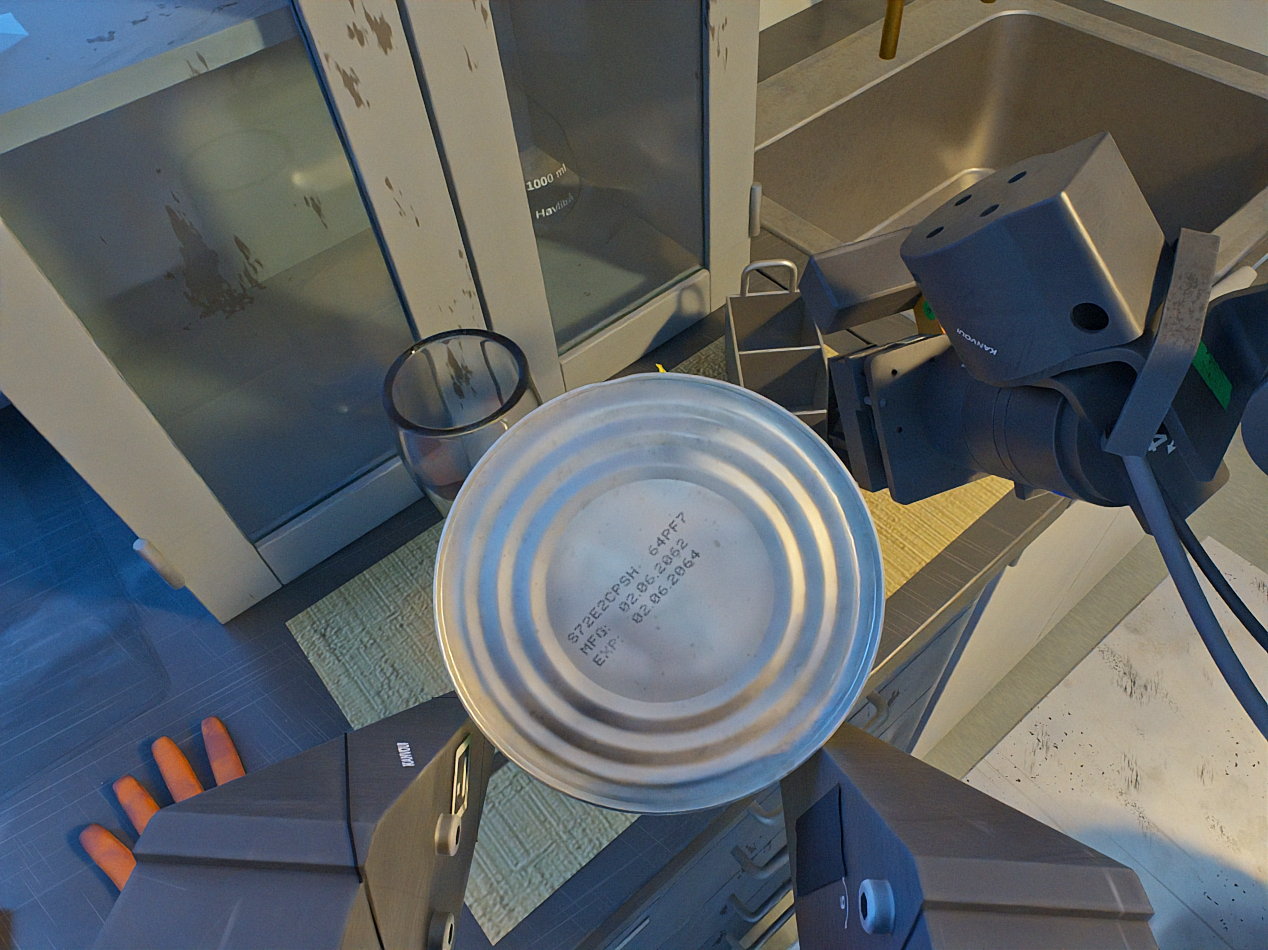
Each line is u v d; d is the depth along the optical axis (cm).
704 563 14.8
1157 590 59.8
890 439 40.1
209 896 9.2
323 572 66.4
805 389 71.3
